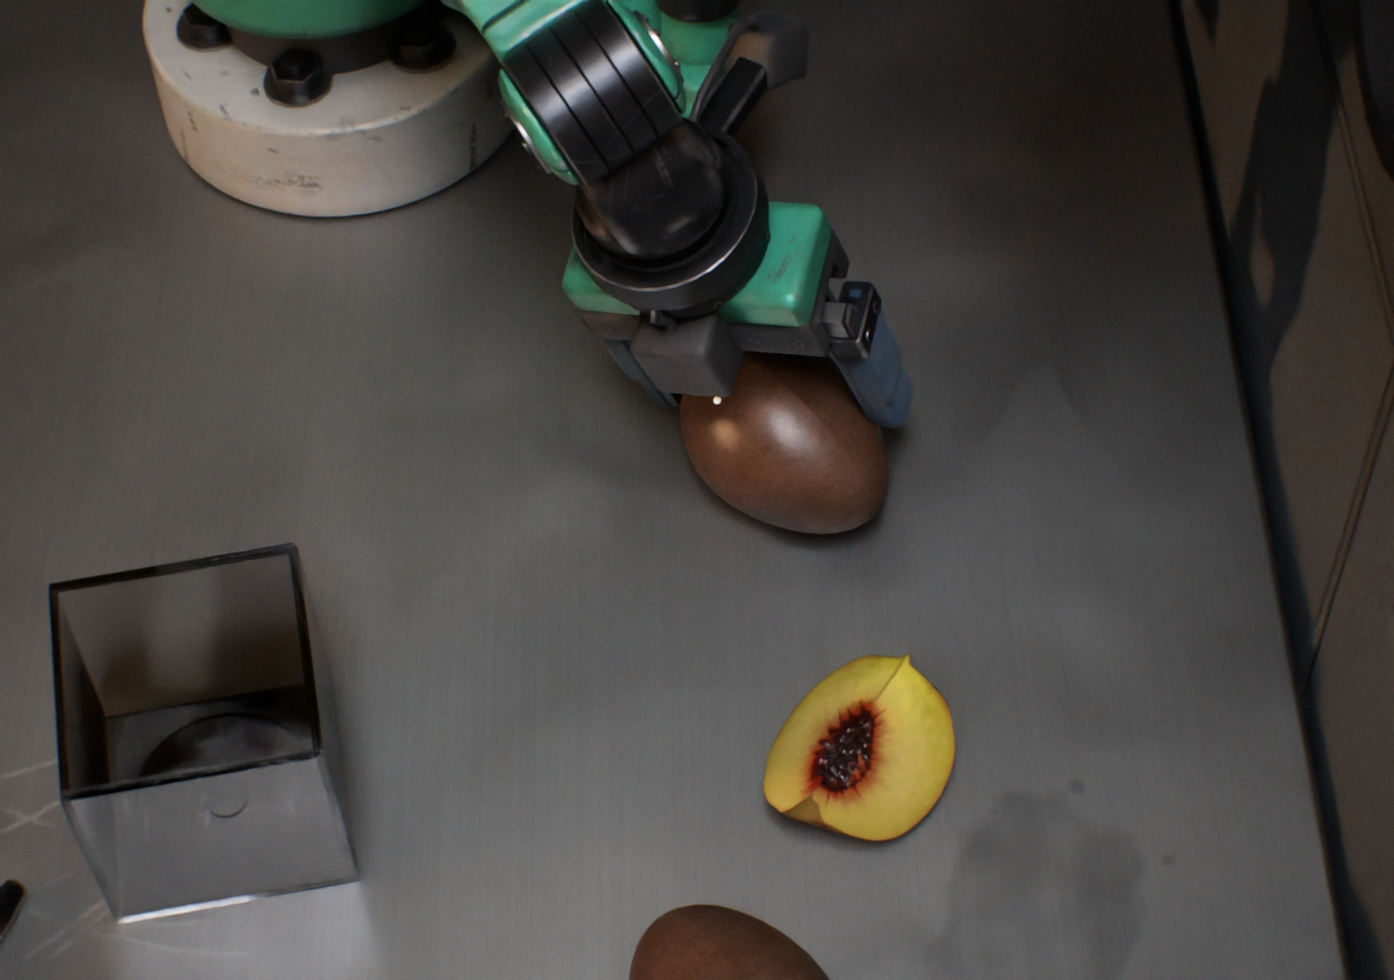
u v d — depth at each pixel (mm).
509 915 796
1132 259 947
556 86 689
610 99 690
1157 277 942
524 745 832
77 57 1027
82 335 940
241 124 937
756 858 805
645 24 698
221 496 895
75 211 977
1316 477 825
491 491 893
